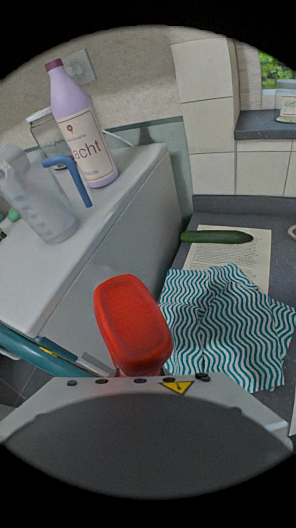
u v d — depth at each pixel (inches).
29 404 3.45
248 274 19.34
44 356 17.37
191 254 22.74
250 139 18.00
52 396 3.88
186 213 29.03
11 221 16.79
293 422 12.41
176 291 20.07
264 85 76.45
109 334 5.78
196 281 20.24
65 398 3.83
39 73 19.89
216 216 25.84
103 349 15.07
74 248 12.30
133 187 15.87
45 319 10.11
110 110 21.42
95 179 16.17
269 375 12.97
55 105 12.26
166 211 22.40
